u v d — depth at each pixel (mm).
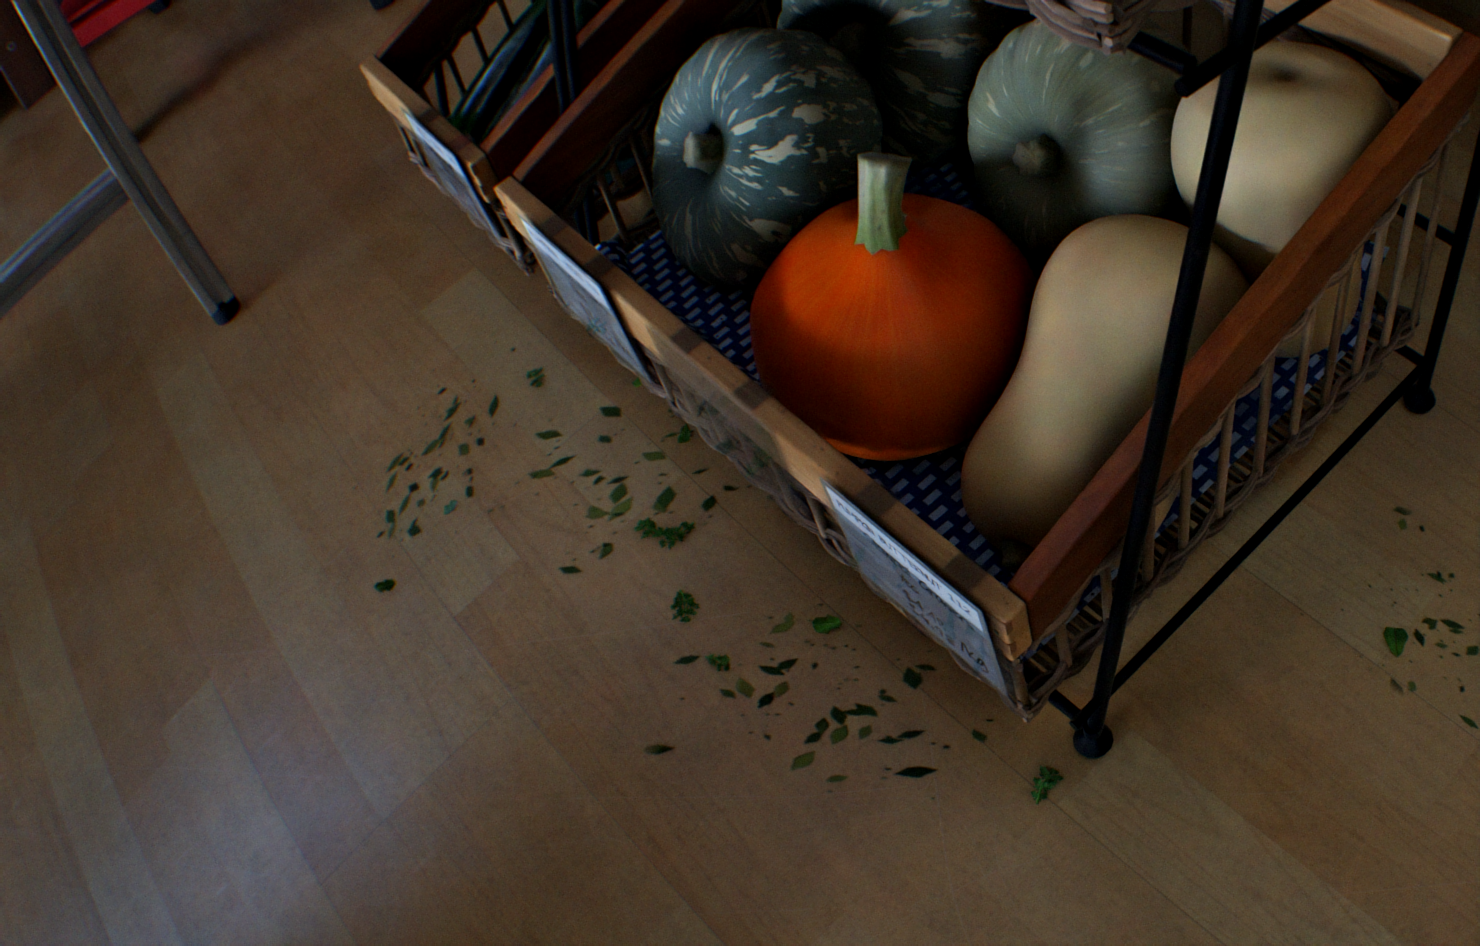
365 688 756
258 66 1206
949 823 711
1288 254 592
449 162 779
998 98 734
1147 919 679
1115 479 577
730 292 824
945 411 686
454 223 1002
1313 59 637
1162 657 765
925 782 724
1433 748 730
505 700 752
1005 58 726
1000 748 735
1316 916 678
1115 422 628
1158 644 711
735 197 727
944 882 692
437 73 926
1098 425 624
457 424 876
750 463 727
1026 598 571
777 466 659
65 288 1016
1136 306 632
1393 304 746
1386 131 601
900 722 745
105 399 917
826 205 743
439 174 834
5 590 802
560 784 722
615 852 699
